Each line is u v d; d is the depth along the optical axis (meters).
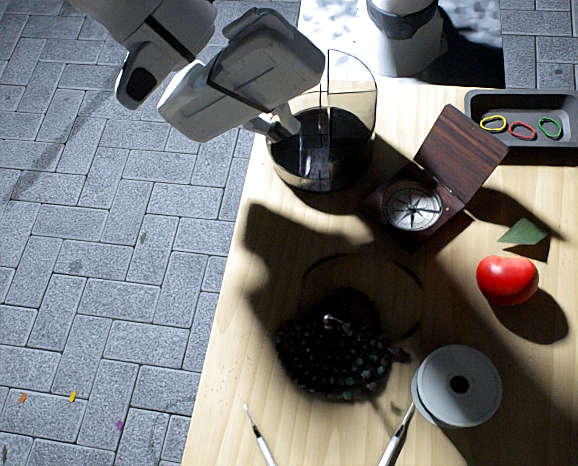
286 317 0.622
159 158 1.622
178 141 1.639
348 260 0.643
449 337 0.594
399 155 0.696
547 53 1.636
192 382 1.333
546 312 0.594
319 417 0.573
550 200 0.649
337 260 0.644
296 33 0.484
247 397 0.589
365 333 0.591
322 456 0.557
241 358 0.607
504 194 0.658
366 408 0.572
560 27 1.673
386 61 0.952
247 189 0.697
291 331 0.603
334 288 0.630
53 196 1.603
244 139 1.619
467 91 0.726
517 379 0.569
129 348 1.385
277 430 0.572
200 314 1.406
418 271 0.629
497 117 0.700
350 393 0.571
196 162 1.603
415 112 0.720
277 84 0.509
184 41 0.474
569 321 0.588
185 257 1.476
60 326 1.430
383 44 0.925
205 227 1.508
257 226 0.674
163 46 0.474
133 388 1.347
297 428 0.571
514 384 0.567
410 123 0.714
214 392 0.595
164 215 1.543
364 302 0.620
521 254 0.625
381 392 0.577
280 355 0.594
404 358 0.589
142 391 1.336
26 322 1.444
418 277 0.626
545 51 1.640
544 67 1.617
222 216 1.516
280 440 0.567
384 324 0.607
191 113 0.584
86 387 1.355
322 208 0.675
